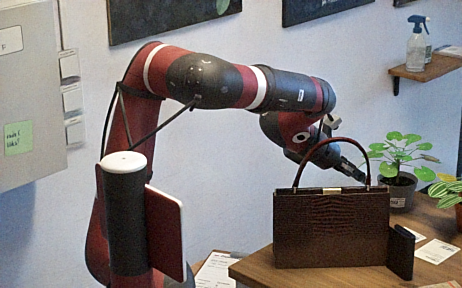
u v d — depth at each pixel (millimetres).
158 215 1495
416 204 2285
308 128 1977
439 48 3422
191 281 1633
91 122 2243
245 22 2581
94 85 2219
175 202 1454
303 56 2829
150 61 1662
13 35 1846
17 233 2156
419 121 3501
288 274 1963
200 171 2603
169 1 2318
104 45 2209
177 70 1606
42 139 1974
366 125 3215
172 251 1495
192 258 2678
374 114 3237
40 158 1983
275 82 1718
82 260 2342
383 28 3134
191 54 1621
